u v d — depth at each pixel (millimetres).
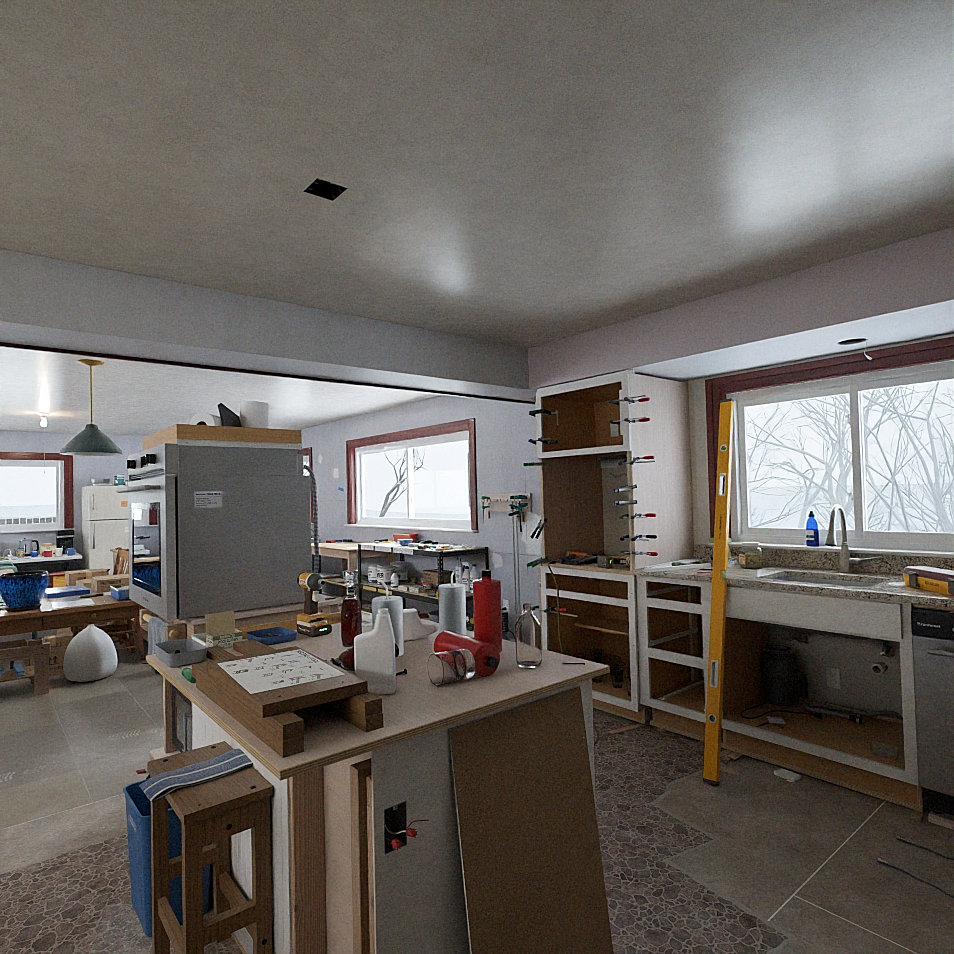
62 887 2217
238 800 1613
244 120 1617
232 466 2579
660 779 2931
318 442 8357
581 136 1728
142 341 2718
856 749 2776
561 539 4265
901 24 1337
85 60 1384
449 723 1338
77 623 3880
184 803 1588
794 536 3563
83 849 2458
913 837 2401
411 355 3603
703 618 3249
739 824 2524
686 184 2014
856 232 2430
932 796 2498
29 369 4505
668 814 2613
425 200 2079
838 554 3313
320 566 7555
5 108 1544
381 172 1893
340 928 1581
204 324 2856
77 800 2869
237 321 2955
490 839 1400
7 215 2113
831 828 2478
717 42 1377
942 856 2271
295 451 2761
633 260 2667
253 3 1237
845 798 2713
